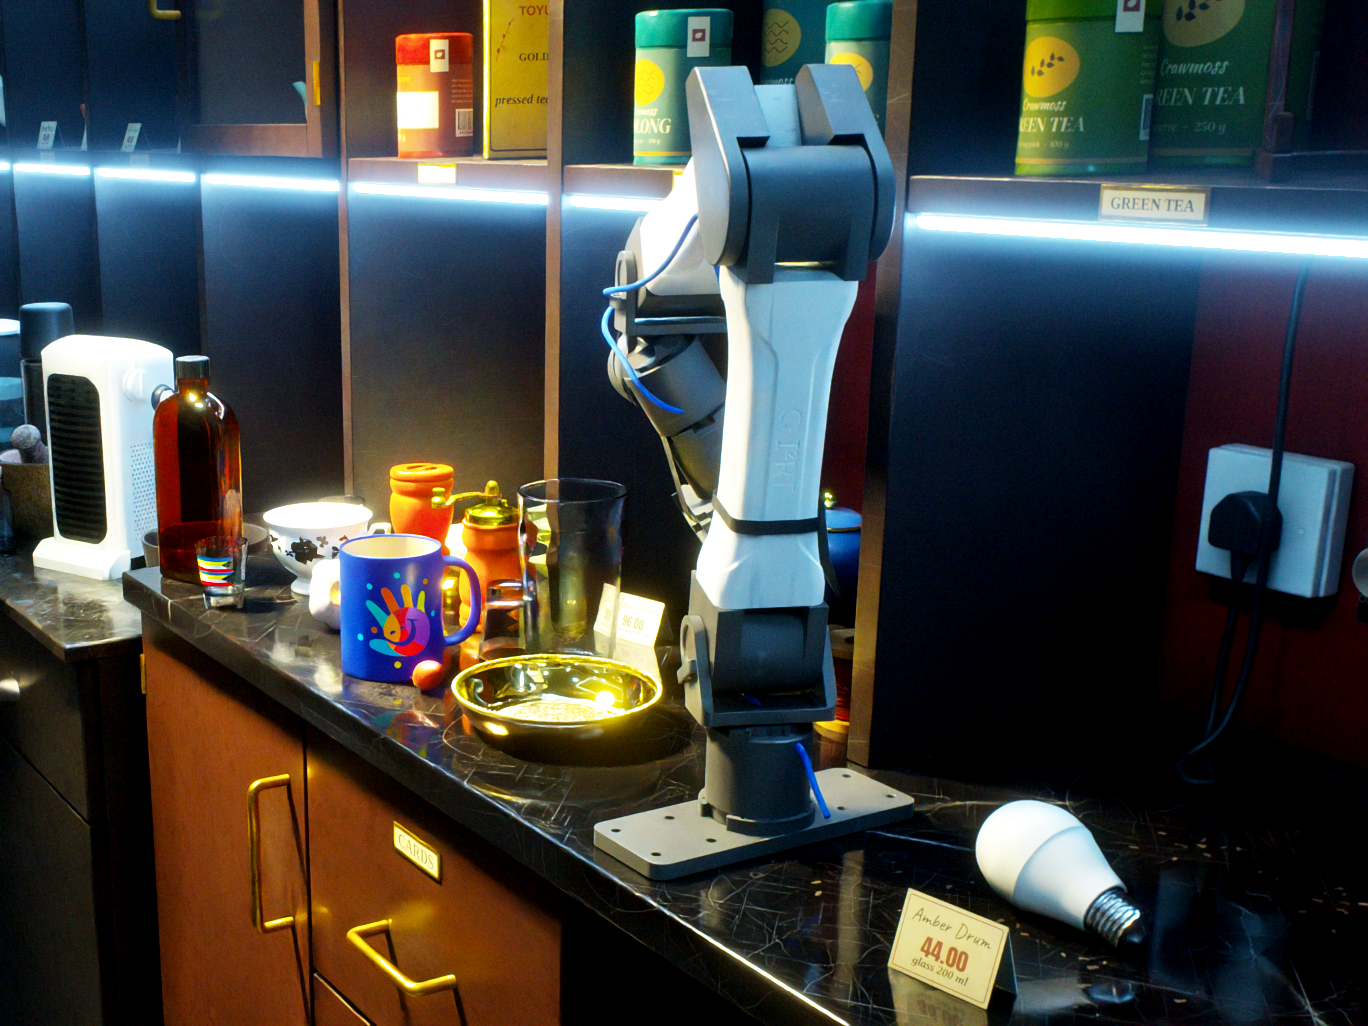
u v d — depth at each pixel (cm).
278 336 213.8
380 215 174.7
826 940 93.9
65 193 273.8
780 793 104.4
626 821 107.3
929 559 115.5
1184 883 99.5
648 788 115.2
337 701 133.6
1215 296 119.8
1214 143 106.4
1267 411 117.6
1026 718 123.4
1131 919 90.3
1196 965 90.2
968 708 120.5
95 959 185.3
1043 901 93.5
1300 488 113.2
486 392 185.0
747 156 93.8
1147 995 87.4
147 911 185.9
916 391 111.5
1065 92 99.8
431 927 126.8
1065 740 121.8
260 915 148.1
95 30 232.5
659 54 131.6
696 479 123.8
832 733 124.3
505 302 183.4
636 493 150.2
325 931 144.2
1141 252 117.5
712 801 106.7
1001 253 111.9
